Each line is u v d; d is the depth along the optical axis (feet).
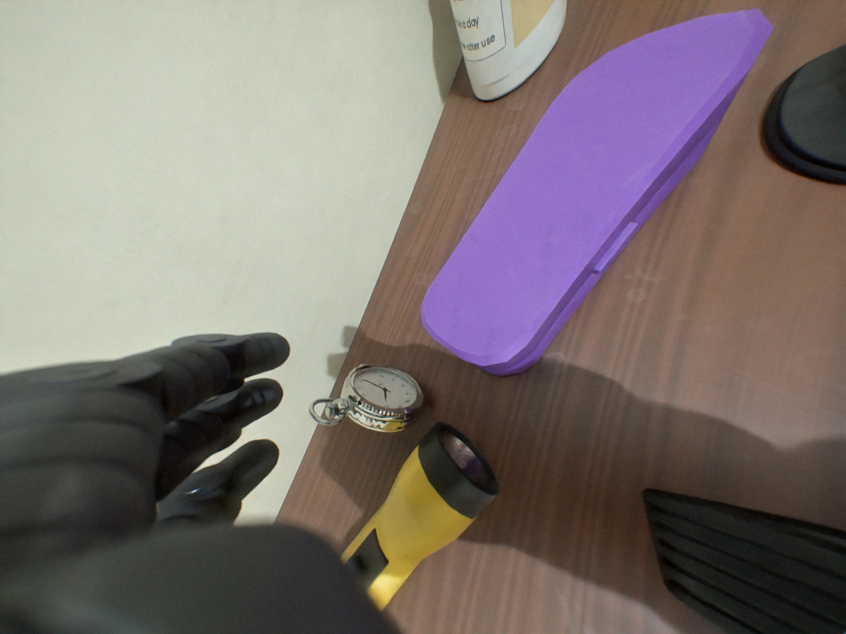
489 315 0.399
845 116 0.383
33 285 0.390
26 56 0.371
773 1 0.480
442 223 0.694
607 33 0.610
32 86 0.374
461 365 0.538
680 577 0.321
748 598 0.293
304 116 0.579
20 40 0.369
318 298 0.680
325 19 0.588
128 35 0.414
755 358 0.354
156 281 0.457
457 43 0.908
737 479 0.334
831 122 0.386
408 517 0.382
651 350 0.396
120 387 0.190
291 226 0.593
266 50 0.519
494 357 0.379
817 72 0.410
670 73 0.382
